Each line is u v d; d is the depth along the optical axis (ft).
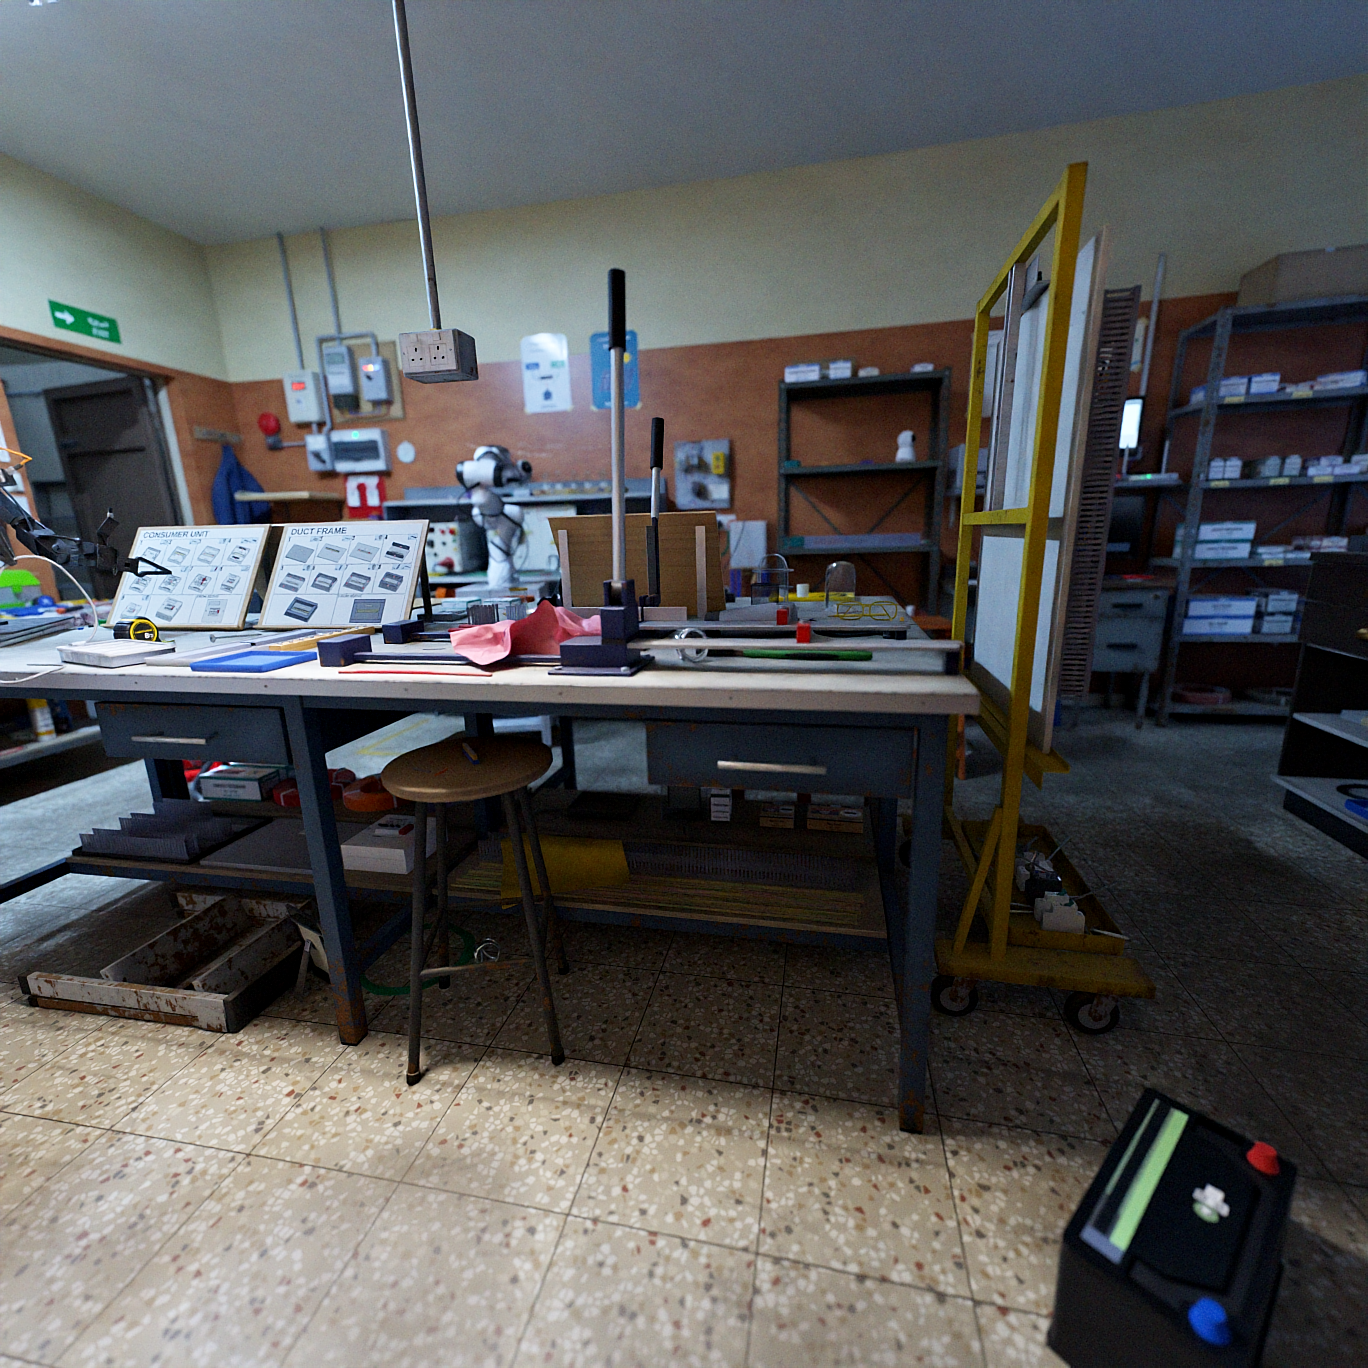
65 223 11.702
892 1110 4.046
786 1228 3.393
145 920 6.338
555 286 12.871
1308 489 11.156
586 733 11.780
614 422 3.684
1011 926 4.979
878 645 3.467
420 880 4.178
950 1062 4.391
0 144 10.661
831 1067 4.370
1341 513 11.080
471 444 13.963
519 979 5.311
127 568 5.560
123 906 6.597
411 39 8.490
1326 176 10.227
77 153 10.885
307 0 7.889
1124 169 10.681
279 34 8.397
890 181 11.350
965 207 11.217
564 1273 3.222
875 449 12.358
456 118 10.046
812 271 11.898
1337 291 9.662
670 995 5.077
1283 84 10.021
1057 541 4.022
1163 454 11.348
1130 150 10.613
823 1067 4.372
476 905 5.038
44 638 5.771
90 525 15.480
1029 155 10.884
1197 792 8.578
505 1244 3.359
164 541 6.393
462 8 8.020
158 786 7.117
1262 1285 2.618
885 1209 3.475
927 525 12.447
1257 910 6.011
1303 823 7.666
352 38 8.466
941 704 3.119
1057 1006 4.875
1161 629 10.680
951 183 11.181
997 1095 4.137
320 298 13.907
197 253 14.024
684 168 11.527
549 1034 4.424
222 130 10.287
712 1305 3.075
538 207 12.606
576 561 5.973
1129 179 10.696
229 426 14.774
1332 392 9.766
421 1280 3.217
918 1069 3.783
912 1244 3.309
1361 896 6.206
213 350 14.385
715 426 12.854
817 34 8.570
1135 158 10.623
